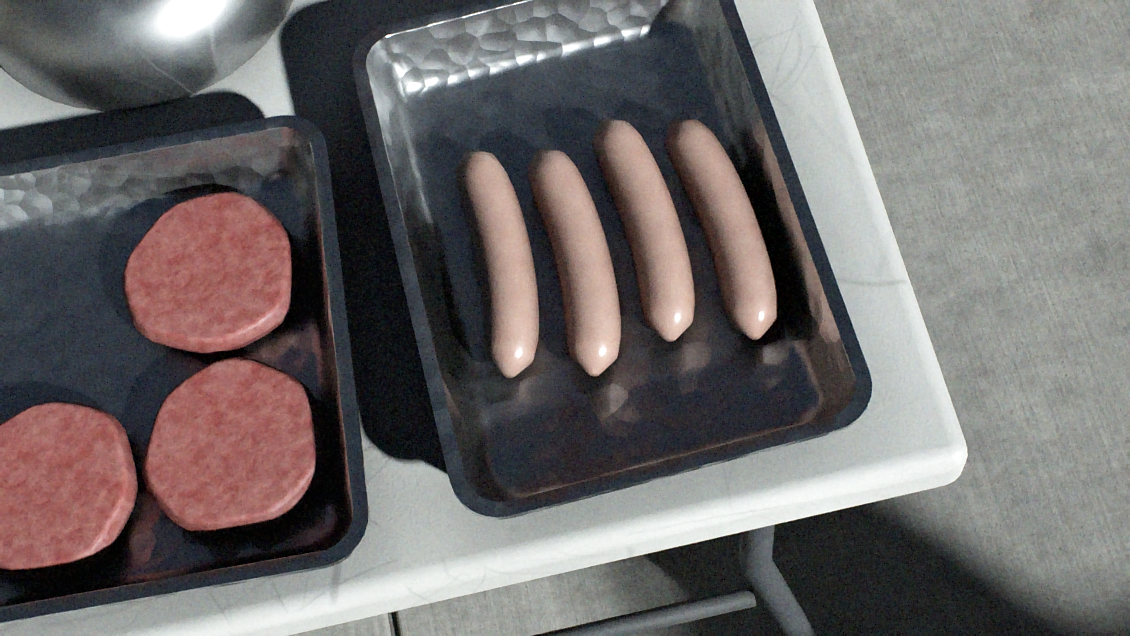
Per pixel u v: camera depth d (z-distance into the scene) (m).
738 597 1.343
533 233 0.947
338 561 0.835
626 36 0.996
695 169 0.922
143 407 0.920
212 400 0.898
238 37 0.996
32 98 1.016
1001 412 1.666
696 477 0.880
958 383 1.682
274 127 0.946
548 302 0.928
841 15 1.881
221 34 0.984
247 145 0.952
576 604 1.617
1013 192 1.769
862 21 1.875
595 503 0.878
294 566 0.834
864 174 0.950
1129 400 1.660
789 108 0.971
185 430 0.891
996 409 1.667
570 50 0.995
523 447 0.892
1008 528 1.615
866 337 0.906
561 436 0.893
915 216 1.766
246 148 0.954
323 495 0.890
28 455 0.893
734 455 0.836
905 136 1.808
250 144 0.952
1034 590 1.587
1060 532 1.609
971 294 1.723
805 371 0.897
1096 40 1.840
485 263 0.910
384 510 0.886
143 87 0.990
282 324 0.935
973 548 1.609
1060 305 1.710
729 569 1.619
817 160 0.955
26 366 0.936
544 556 0.873
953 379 1.685
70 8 0.963
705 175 0.918
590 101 0.981
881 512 1.632
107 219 0.972
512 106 0.984
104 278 0.956
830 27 1.875
